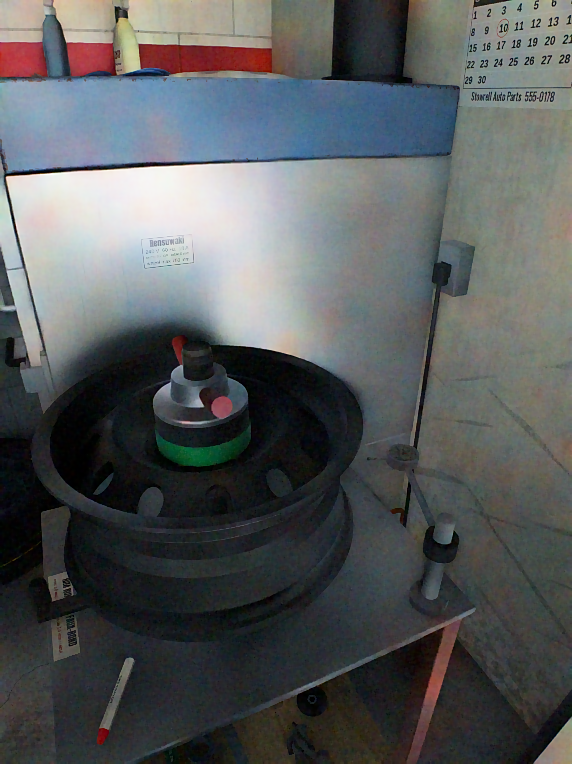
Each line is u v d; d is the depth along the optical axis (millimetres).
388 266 1171
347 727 1112
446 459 1379
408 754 968
